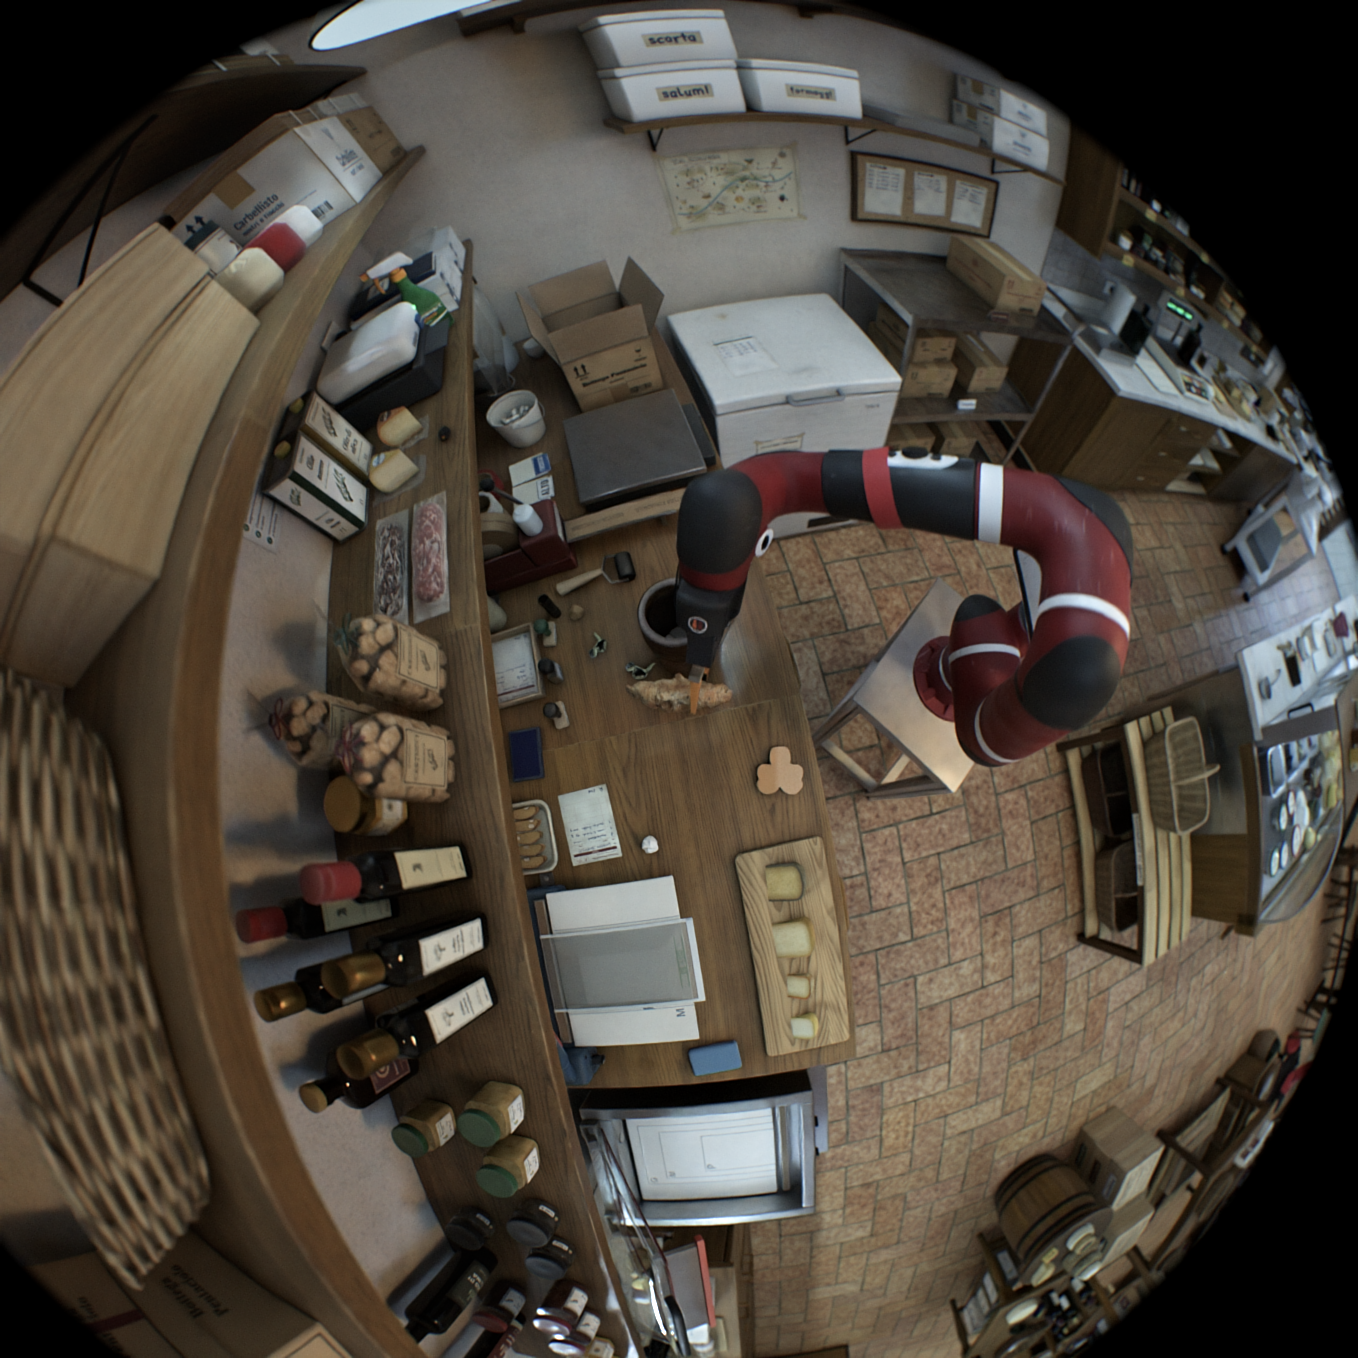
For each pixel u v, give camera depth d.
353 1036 0.499
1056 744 1.370
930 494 0.374
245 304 0.247
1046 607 0.299
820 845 0.816
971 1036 1.306
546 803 0.992
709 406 1.145
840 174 0.564
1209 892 0.633
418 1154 0.402
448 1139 0.446
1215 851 0.629
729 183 0.681
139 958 0.137
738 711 0.912
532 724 1.027
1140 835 0.868
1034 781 1.400
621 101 0.352
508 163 0.589
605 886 0.874
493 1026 0.483
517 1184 0.376
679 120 0.389
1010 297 0.615
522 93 0.348
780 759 0.863
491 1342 0.300
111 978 0.116
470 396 0.662
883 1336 0.824
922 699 0.936
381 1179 0.418
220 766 0.428
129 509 0.156
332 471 0.578
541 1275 0.357
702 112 0.363
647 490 1.000
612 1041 0.821
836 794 1.644
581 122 0.472
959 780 0.894
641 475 0.964
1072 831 1.307
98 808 0.139
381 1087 0.421
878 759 1.615
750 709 0.906
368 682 0.473
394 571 0.574
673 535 1.002
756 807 0.876
